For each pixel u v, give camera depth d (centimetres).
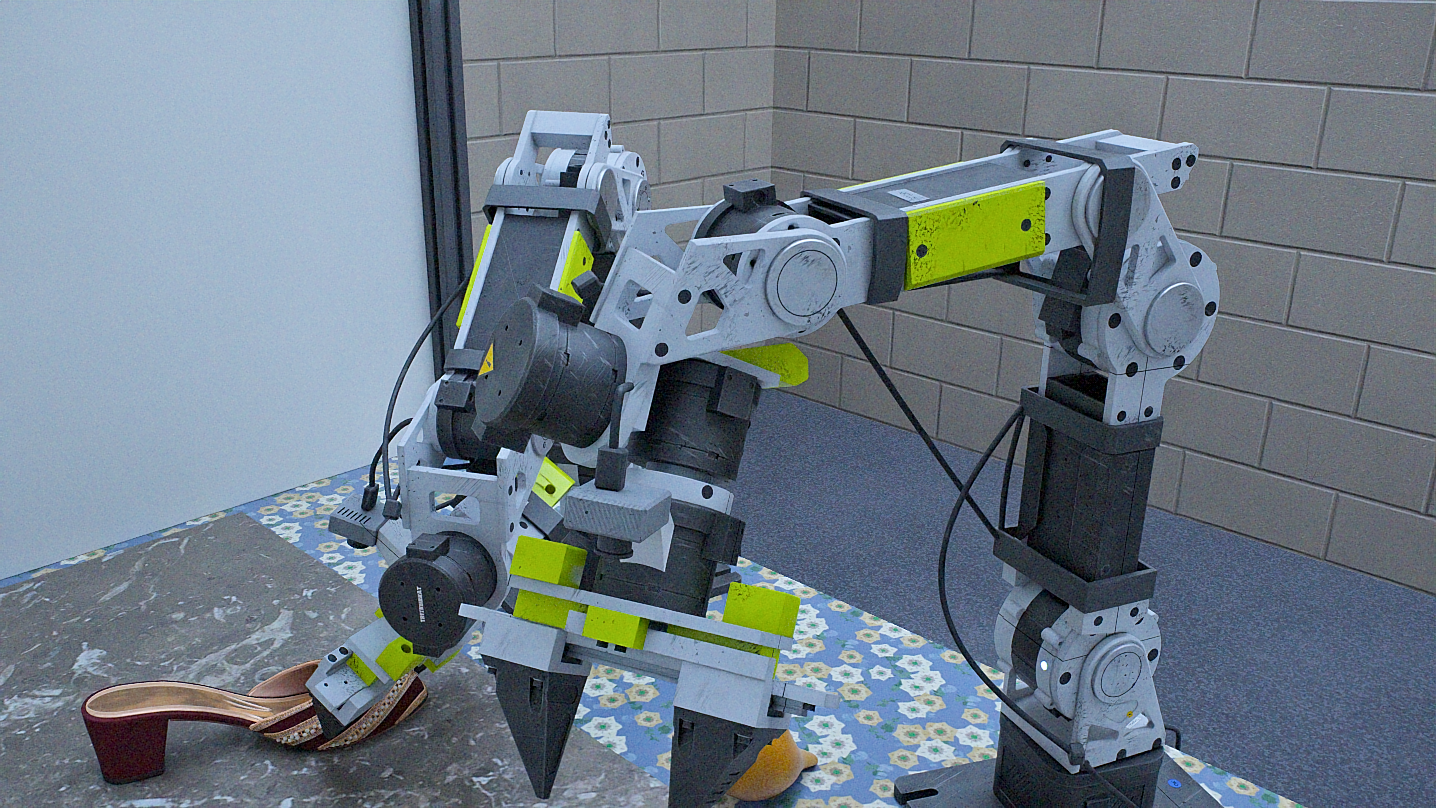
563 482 84.2
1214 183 310.8
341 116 125.0
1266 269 307.0
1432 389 287.1
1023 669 75.2
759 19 390.9
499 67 320.7
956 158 361.9
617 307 57.5
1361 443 301.2
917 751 88.9
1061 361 71.6
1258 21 294.0
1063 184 60.1
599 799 82.8
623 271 57.9
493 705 93.1
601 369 53.6
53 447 111.8
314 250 126.5
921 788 83.3
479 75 316.6
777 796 83.8
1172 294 64.4
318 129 123.5
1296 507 316.4
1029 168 66.0
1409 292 285.4
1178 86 311.1
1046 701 73.4
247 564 114.3
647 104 363.6
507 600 107.1
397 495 77.6
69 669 96.9
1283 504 318.6
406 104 130.3
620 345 55.1
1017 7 336.6
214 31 113.3
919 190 60.9
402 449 76.2
